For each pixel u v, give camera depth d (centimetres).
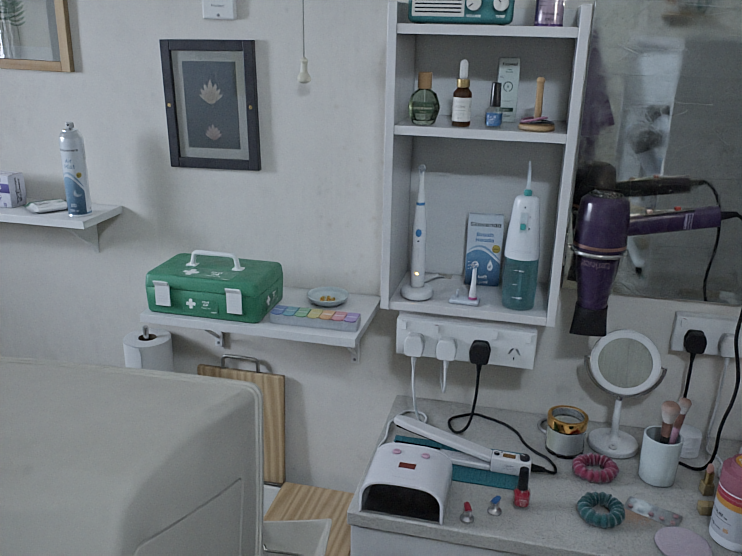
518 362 137.2
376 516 125.4
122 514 51.9
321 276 161.4
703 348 140.4
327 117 149.1
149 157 161.7
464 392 162.5
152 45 152.8
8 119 166.9
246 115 151.2
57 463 54.5
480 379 160.5
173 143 157.2
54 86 161.4
